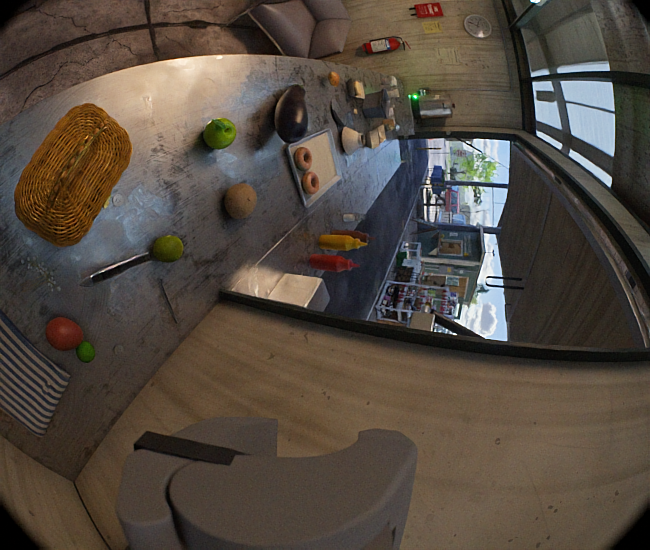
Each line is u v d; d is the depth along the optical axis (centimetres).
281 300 75.5
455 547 12.2
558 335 71.5
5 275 15.7
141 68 31.2
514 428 22.4
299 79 78.3
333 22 140.4
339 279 340.4
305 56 151.3
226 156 58.0
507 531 10.9
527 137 155.9
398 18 172.4
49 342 21.5
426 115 190.4
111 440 29.7
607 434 12.6
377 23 185.4
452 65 186.5
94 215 23.9
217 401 37.5
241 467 5.0
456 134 185.3
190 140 47.7
